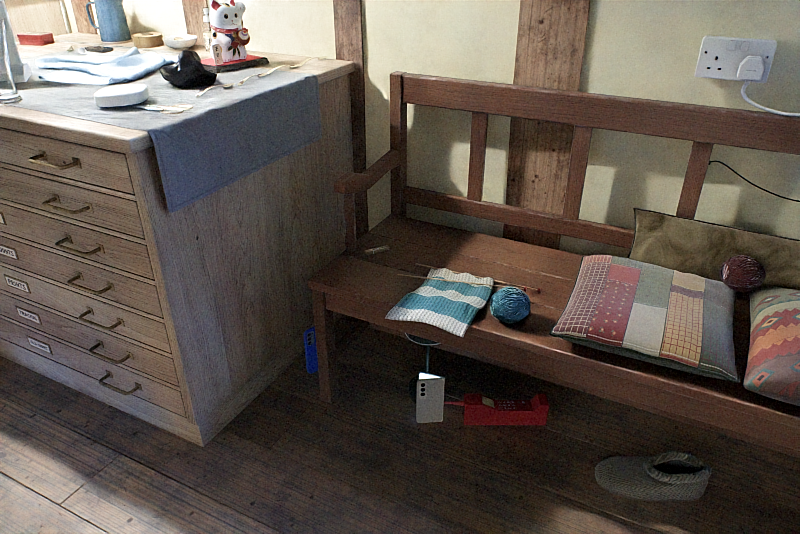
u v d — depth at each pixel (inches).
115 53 75.40
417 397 65.22
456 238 69.68
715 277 57.92
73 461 62.42
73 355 67.04
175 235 53.12
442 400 65.79
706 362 46.46
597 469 59.77
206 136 52.32
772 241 55.62
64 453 63.36
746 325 54.66
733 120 54.14
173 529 55.42
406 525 55.76
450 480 60.25
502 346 55.25
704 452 63.39
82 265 58.07
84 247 56.54
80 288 56.98
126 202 50.66
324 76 66.50
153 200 50.06
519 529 55.39
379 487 59.52
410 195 73.58
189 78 59.26
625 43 57.52
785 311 48.71
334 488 59.40
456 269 63.48
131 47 78.92
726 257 57.10
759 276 53.26
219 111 53.28
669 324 48.76
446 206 71.94
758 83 54.05
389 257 65.76
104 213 52.75
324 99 68.73
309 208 71.01
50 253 59.77
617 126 58.90
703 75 54.42
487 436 65.39
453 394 71.19
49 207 53.32
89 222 54.39
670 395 49.59
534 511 57.08
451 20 64.13
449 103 65.83
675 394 49.34
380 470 61.36
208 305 59.04
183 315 56.26
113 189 50.96
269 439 65.04
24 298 66.46
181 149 50.16
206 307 58.85
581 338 50.02
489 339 54.35
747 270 53.00
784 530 55.28
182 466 61.81
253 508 57.38
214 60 65.48
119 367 63.54
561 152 64.65
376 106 72.83
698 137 56.05
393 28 67.48
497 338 53.87
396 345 79.42
